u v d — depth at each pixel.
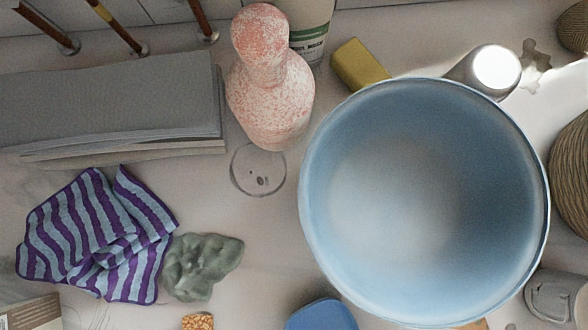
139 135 0.395
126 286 0.463
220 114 0.449
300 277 0.470
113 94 0.400
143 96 0.399
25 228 0.479
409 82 0.398
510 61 0.418
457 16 0.527
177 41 0.520
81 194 0.473
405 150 0.492
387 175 0.487
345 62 0.473
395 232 0.475
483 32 0.523
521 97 0.508
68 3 0.455
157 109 0.397
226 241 0.464
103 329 0.460
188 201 0.485
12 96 0.399
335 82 0.511
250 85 0.324
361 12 0.528
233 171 0.491
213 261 0.441
